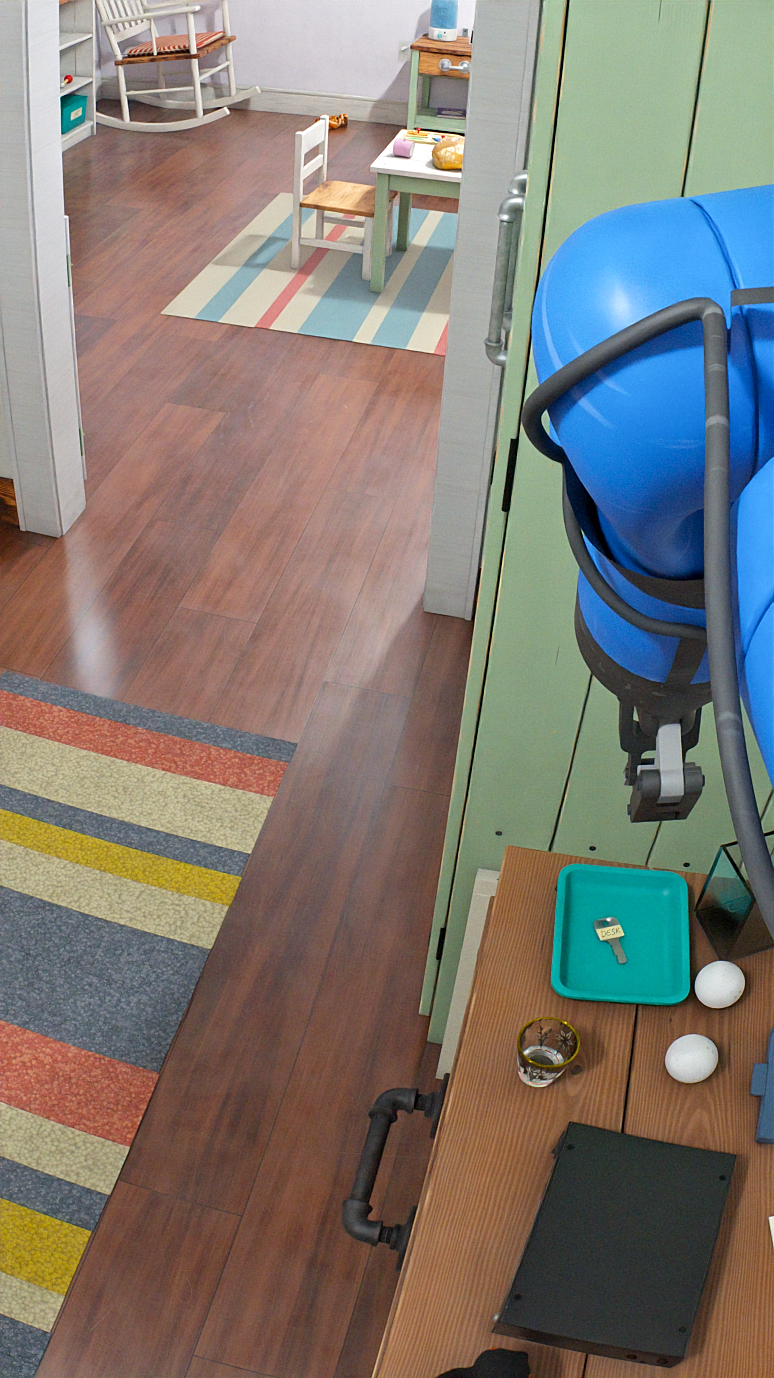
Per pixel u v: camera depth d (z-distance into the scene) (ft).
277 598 8.511
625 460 0.764
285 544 9.121
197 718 7.320
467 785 4.259
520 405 3.451
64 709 7.245
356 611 8.442
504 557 3.711
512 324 3.330
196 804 6.637
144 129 19.294
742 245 0.743
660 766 1.400
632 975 2.853
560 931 2.928
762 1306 1.912
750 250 0.740
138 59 18.687
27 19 6.999
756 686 0.560
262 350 12.109
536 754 4.095
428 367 12.003
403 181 12.920
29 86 7.224
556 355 0.777
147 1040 5.105
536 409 0.791
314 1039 5.232
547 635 3.823
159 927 5.780
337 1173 4.518
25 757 6.814
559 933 2.922
